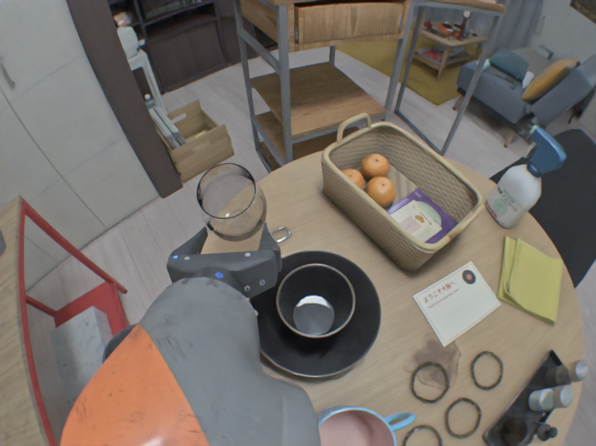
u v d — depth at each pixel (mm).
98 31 679
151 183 1384
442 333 440
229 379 152
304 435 150
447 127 1811
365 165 559
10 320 424
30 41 525
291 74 1249
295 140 1051
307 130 1036
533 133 398
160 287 1240
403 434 368
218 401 136
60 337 862
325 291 433
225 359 165
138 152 1181
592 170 560
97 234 1346
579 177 607
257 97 1935
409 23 779
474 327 445
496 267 499
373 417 308
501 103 1527
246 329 214
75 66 731
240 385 153
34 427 329
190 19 1842
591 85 949
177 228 1392
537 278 477
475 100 1702
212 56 2080
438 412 381
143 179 1331
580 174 601
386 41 2491
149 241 1356
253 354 202
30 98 675
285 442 143
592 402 913
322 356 395
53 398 951
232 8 1821
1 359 380
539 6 1732
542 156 398
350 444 359
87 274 1262
